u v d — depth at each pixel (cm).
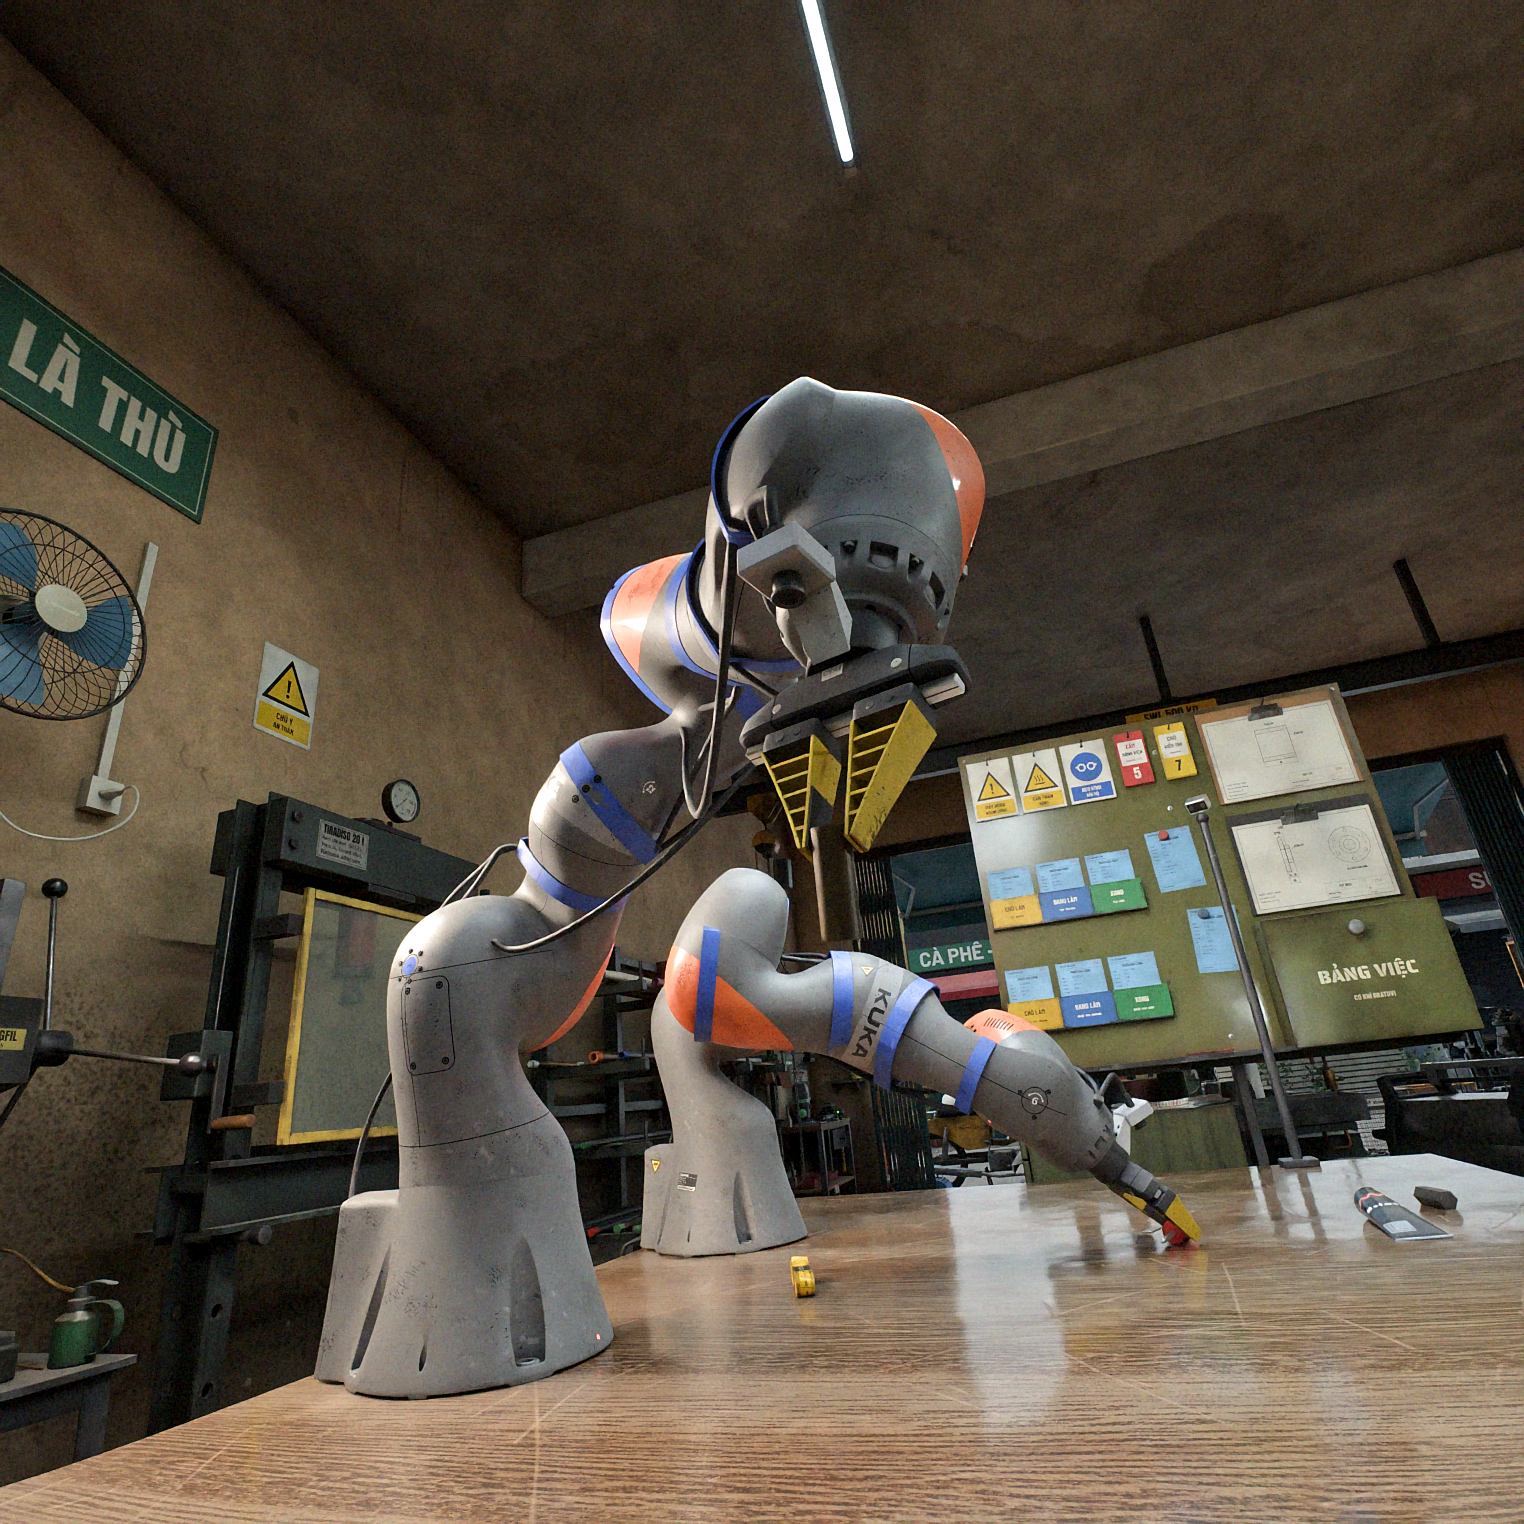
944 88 228.7
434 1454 57.1
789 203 255.1
